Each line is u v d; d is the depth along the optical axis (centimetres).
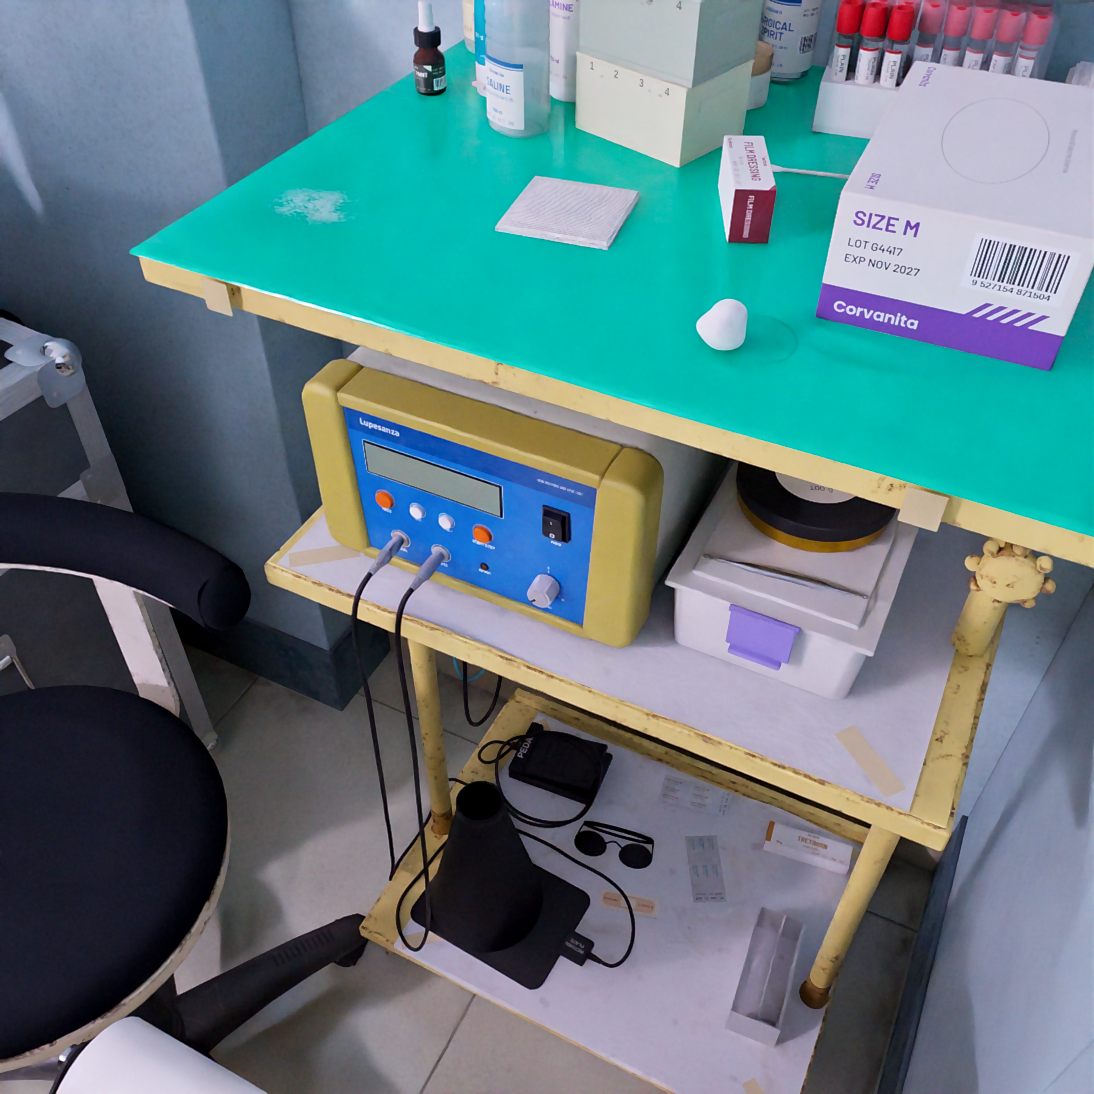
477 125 78.4
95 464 124.2
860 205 54.5
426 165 73.5
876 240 55.3
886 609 75.3
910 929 148.5
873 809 73.0
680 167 73.5
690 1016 128.3
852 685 77.3
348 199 69.8
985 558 69.0
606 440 73.5
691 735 77.2
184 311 128.1
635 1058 124.7
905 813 72.4
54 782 94.1
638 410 55.2
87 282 133.1
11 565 97.0
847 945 117.9
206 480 150.0
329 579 87.8
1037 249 52.2
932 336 57.4
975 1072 86.9
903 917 149.6
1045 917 81.8
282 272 63.0
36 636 126.7
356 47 111.1
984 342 56.4
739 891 140.0
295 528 147.5
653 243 65.8
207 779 96.5
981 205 53.3
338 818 160.5
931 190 54.5
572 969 132.3
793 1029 127.2
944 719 78.0
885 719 77.8
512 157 74.5
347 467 81.9
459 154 74.8
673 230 67.0
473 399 76.9
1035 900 87.2
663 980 131.4
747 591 76.4
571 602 80.6
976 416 53.2
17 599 122.1
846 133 77.3
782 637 74.5
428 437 76.0
